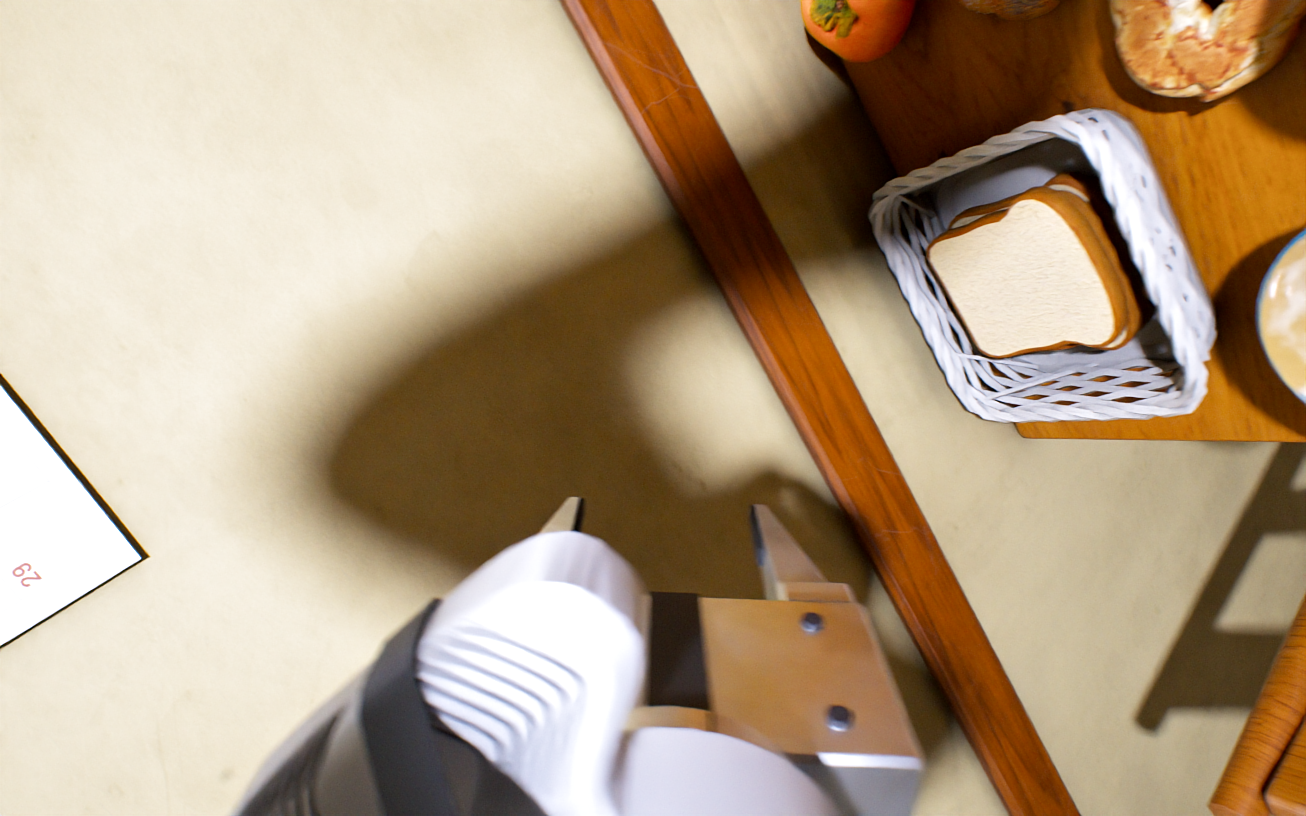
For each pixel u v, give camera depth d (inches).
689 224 19.84
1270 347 15.80
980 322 21.47
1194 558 30.67
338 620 15.89
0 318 13.56
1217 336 18.97
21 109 13.85
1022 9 17.19
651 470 19.47
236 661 14.99
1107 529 28.13
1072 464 27.36
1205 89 15.39
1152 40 15.54
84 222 14.20
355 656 16.01
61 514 13.66
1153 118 17.34
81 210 14.18
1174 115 16.99
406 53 17.11
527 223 18.25
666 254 19.99
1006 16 17.63
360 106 16.59
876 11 18.95
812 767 6.34
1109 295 18.06
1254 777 18.80
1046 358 22.84
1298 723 19.39
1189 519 30.64
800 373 21.05
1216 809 18.98
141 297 14.55
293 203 15.88
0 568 13.24
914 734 23.21
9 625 13.26
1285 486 34.27
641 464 19.35
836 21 20.01
